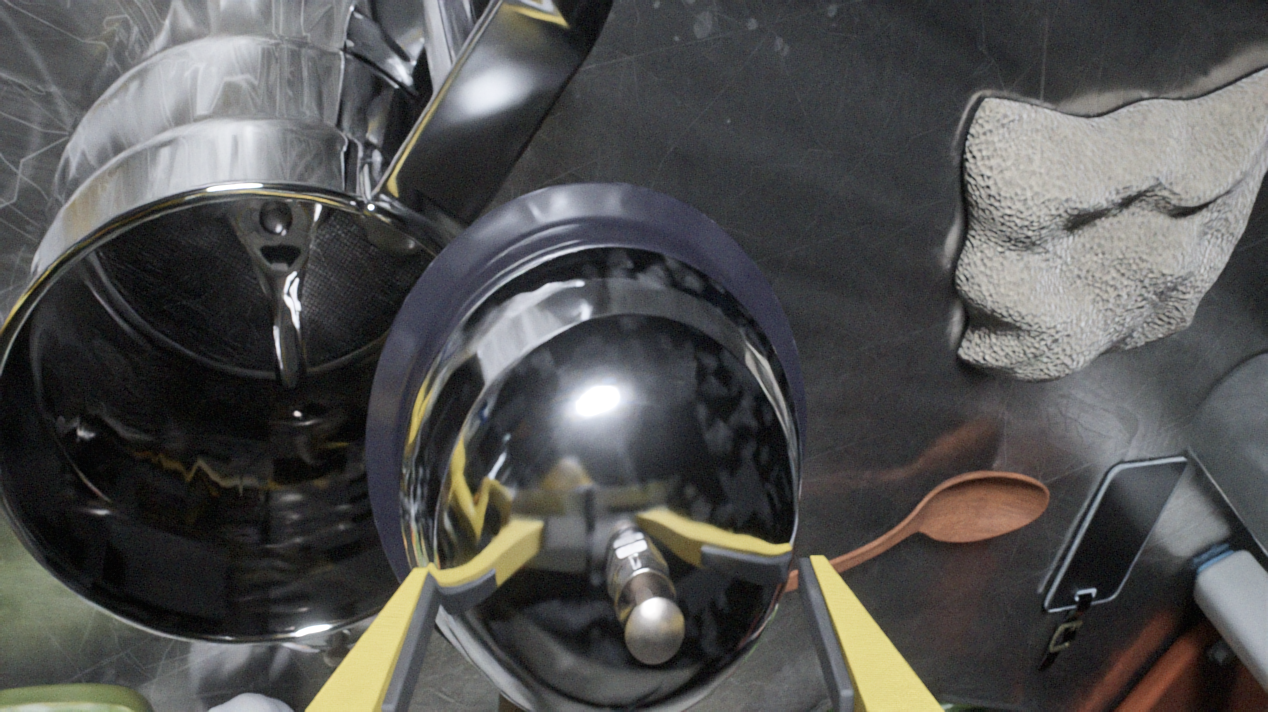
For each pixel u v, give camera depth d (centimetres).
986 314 36.4
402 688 13.0
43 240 18.5
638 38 27.7
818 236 33.7
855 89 30.9
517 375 13.9
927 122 32.5
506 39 17.0
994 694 56.2
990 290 35.5
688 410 13.9
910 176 33.5
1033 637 54.0
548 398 13.7
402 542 17.6
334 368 28.9
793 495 15.1
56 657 33.5
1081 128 33.8
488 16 16.7
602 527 13.7
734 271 17.6
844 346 37.0
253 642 22.5
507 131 17.9
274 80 19.9
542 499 13.6
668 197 17.3
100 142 19.3
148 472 23.8
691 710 47.4
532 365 13.9
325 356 28.8
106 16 23.3
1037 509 43.9
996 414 42.1
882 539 41.7
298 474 26.2
